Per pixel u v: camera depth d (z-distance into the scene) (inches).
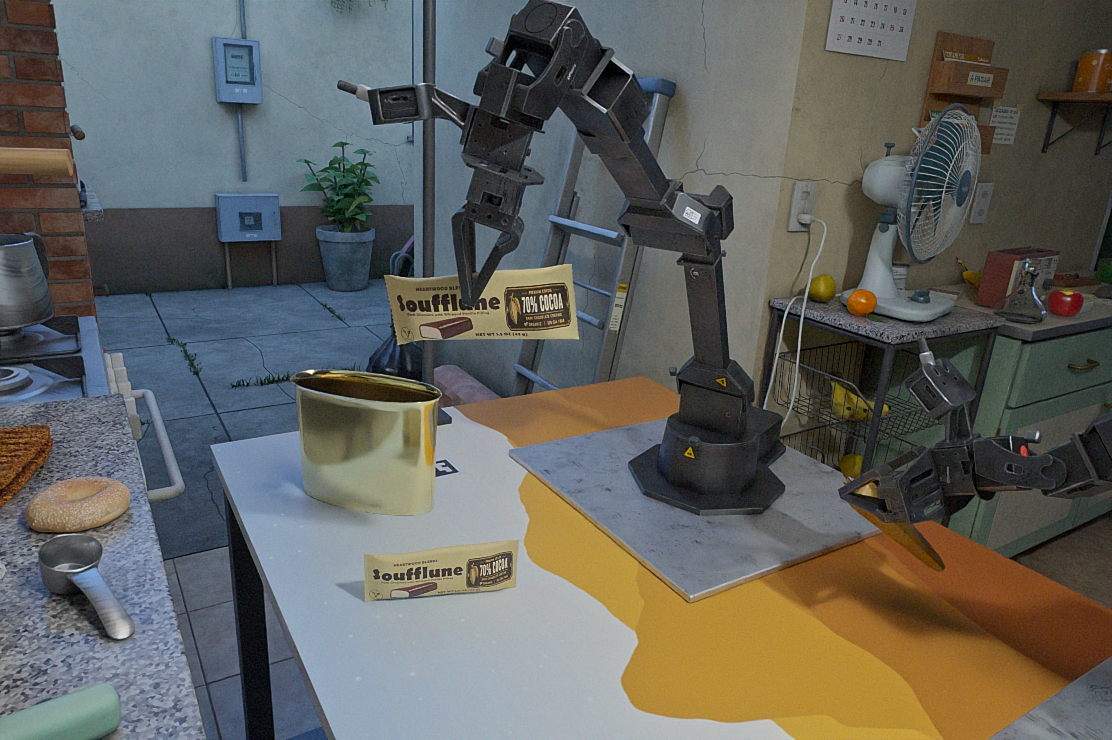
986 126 80.39
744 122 73.17
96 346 51.54
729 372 38.71
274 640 74.53
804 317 71.13
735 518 38.58
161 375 141.38
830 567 35.52
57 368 44.86
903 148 78.26
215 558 87.01
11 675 21.35
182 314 180.43
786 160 69.84
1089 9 88.65
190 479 104.29
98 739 19.44
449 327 24.92
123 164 186.30
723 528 37.56
